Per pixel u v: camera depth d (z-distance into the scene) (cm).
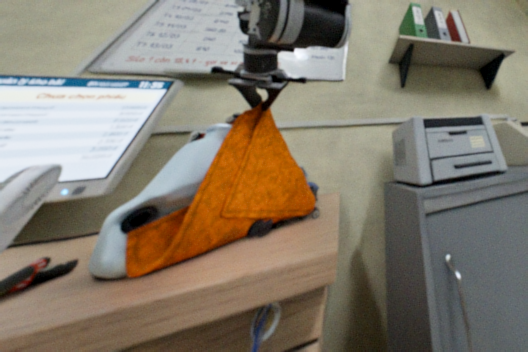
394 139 81.2
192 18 95.9
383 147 89.7
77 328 13.9
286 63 98.0
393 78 114.2
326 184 75.0
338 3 20.2
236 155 31.1
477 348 35.6
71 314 14.5
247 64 32.7
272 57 34.5
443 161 56.2
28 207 29.1
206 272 18.8
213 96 79.9
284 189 33.9
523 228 50.3
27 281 20.1
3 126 46.8
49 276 21.4
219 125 31.8
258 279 17.7
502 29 190.1
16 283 18.8
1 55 66.8
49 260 21.2
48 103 51.4
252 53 32.1
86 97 54.6
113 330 14.3
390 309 57.5
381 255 68.3
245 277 17.5
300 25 17.0
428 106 110.7
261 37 17.2
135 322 14.7
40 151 46.6
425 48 108.1
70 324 13.9
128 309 14.9
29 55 69.1
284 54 100.5
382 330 58.7
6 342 12.9
